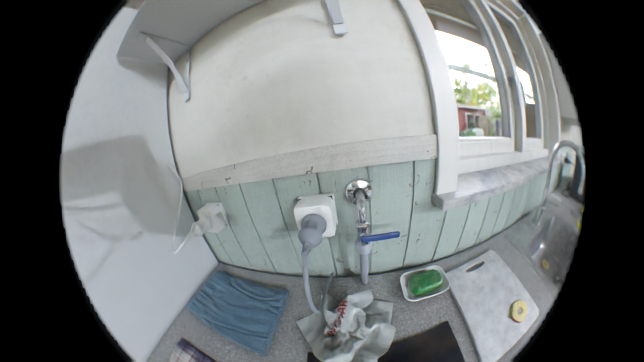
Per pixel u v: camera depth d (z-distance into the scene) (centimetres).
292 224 33.1
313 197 28.4
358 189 27.6
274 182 31.0
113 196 10.1
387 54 20.0
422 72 19.9
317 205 25.0
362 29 18.8
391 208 28.9
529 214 18.9
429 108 21.9
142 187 20.0
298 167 27.8
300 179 29.5
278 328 21.5
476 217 26.4
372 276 33.4
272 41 21.4
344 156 26.1
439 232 29.6
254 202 32.8
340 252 34.0
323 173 28.5
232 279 34.3
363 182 27.1
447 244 29.9
